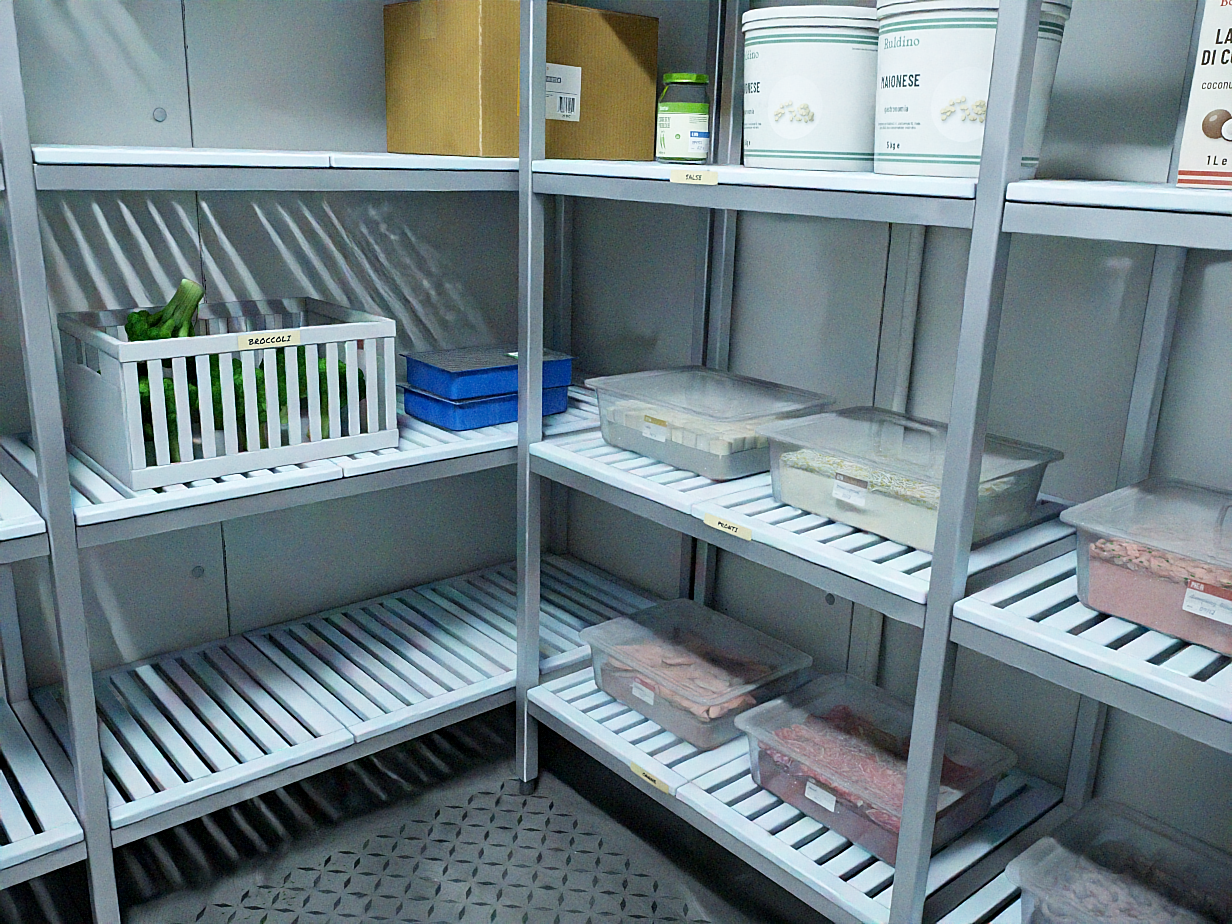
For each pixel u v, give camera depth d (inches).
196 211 71.31
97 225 67.55
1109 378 58.24
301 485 59.99
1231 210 34.91
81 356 60.27
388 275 81.62
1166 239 36.72
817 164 53.67
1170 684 38.92
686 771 63.39
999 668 66.31
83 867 66.34
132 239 69.09
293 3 72.31
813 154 53.53
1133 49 54.64
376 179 58.83
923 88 45.90
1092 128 56.83
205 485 57.53
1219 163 38.73
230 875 66.05
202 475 58.12
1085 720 59.92
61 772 61.48
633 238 85.69
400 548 88.05
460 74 65.56
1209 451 54.90
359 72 76.44
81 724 54.95
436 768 78.08
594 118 70.79
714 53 73.02
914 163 46.99
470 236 85.56
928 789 48.14
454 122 66.84
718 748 65.95
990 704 67.21
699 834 71.50
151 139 68.46
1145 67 54.34
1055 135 58.40
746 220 76.31
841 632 75.59
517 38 65.35
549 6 66.41
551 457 65.96
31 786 59.88
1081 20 56.39
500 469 92.93
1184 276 54.49
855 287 70.05
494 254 87.44
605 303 89.61
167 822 59.51
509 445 68.88
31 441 64.92
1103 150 56.58
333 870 66.74
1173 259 52.53
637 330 87.07
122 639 74.68
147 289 70.41
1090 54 56.31
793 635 79.17
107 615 73.61
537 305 65.72
